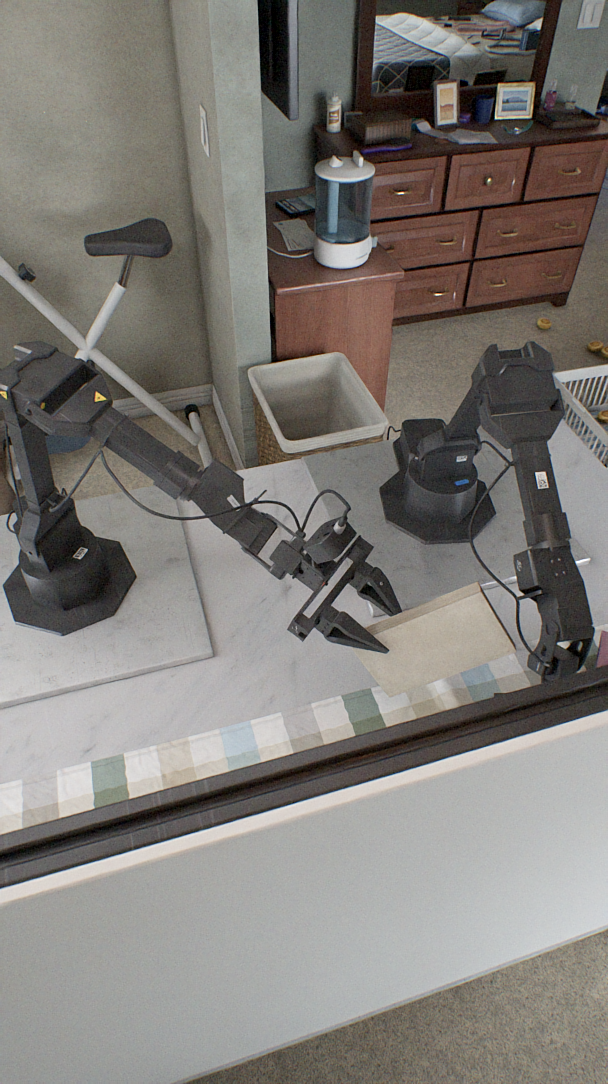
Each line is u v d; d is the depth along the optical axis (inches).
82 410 31.04
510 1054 56.78
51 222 91.12
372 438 80.67
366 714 38.93
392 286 88.80
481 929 21.91
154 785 36.10
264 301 83.05
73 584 41.55
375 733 10.83
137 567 45.67
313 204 100.13
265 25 68.33
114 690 40.03
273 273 86.56
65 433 31.14
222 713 39.02
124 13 77.43
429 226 119.82
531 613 43.83
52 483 38.48
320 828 10.51
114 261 97.30
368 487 51.01
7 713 39.00
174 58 81.98
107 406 31.96
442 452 44.59
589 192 124.13
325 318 89.29
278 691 39.99
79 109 82.86
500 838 14.16
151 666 40.46
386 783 10.27
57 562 41.54
